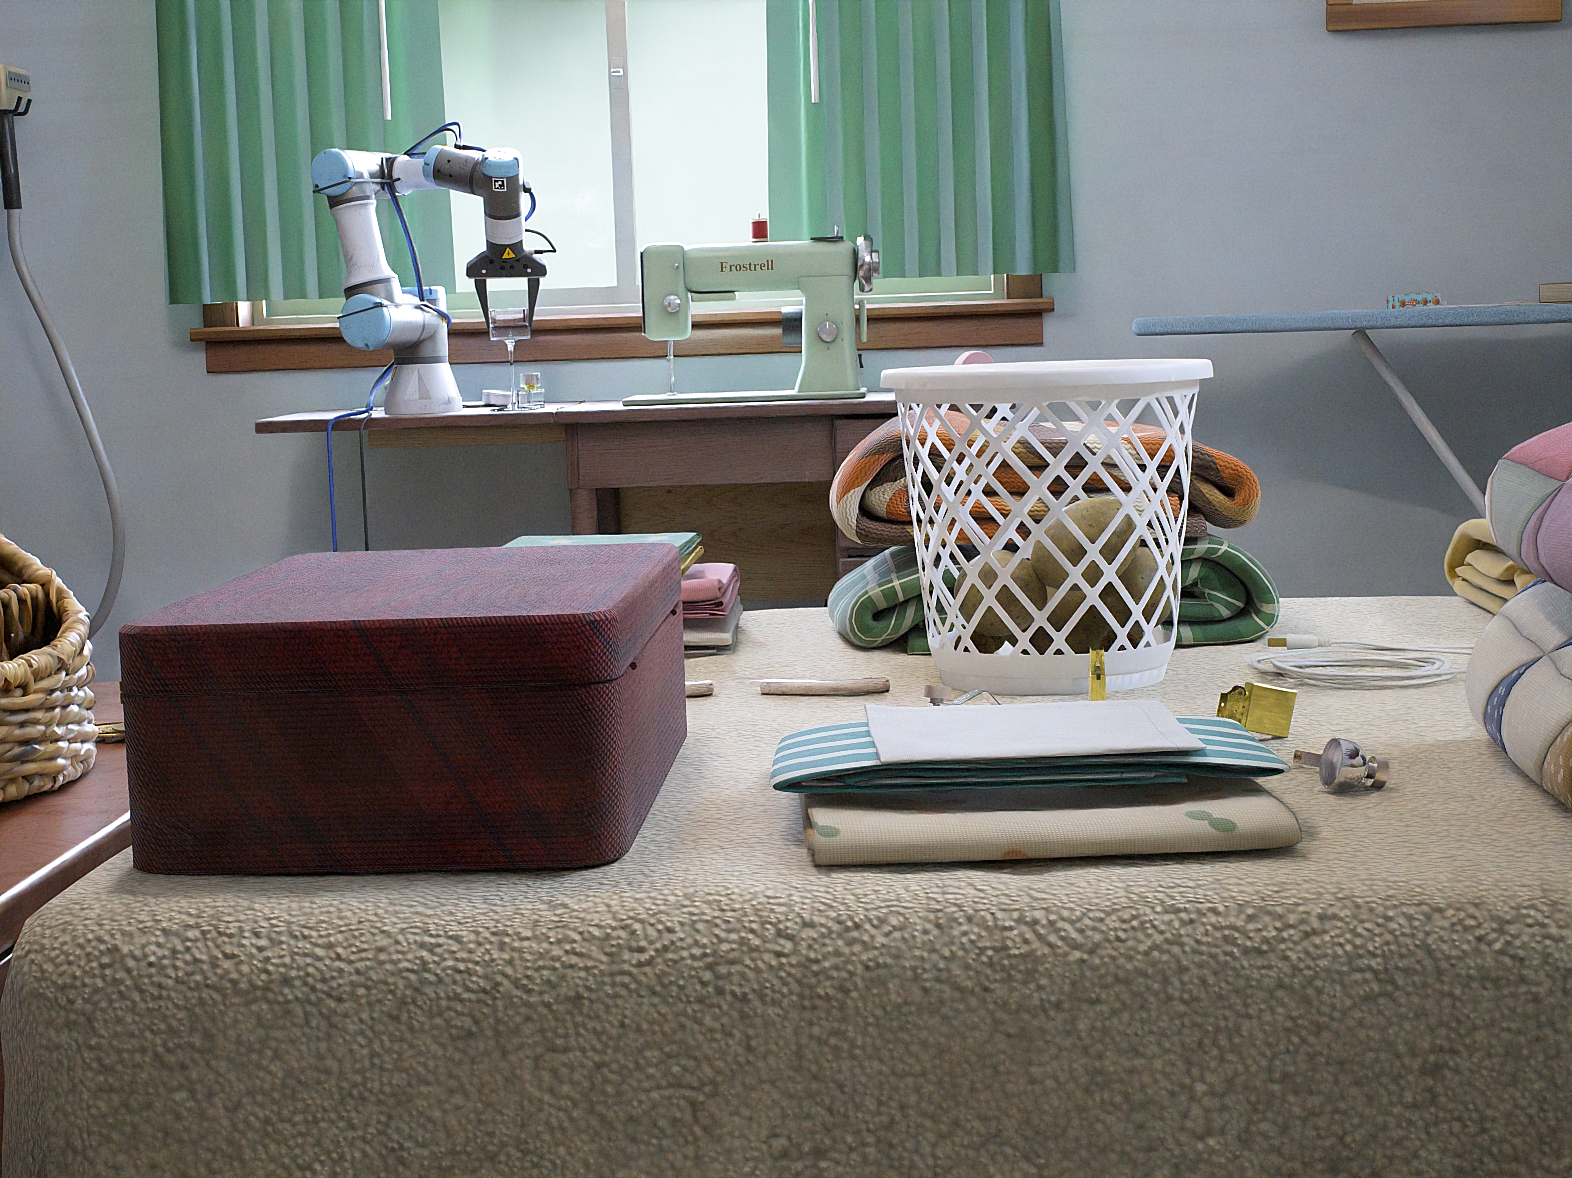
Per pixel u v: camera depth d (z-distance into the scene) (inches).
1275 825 57.03
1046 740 61.01
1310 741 70.91
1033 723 63.55
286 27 169.87
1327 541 175.85
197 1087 54.77
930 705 80.17
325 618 58.44
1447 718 73.37
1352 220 173.31
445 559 72.15
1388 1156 53.71
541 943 54.50
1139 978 53.54
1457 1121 53.51
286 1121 54.55
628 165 179.63
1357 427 174.87
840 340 162.38
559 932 54.54
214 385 178.50
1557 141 172.05
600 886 56.37
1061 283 174.77
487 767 57.96
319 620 58.08
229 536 179.66
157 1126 54.93
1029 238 171.61
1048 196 168.42
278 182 171.01
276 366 177.62
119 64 176.30
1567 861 55.95
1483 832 58.56
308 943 54.79
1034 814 58.18
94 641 181.00
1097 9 172.58
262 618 58.89
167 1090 54.82
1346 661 86.33
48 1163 54.83
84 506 179.94
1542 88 171.70
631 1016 54.11
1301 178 173.17
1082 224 174.25
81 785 80.50
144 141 176.82
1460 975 53.17
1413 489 175.15
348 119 170.31
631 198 179.88
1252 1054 53.46
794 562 175.88
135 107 176.58
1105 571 80.15
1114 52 172.85
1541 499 63.23
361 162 158.19
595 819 58.07
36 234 177.93
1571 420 174.09
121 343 178.50
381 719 57.96
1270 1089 53.47
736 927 54.31
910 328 175.17
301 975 54.61
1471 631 92.99
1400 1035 53.36
